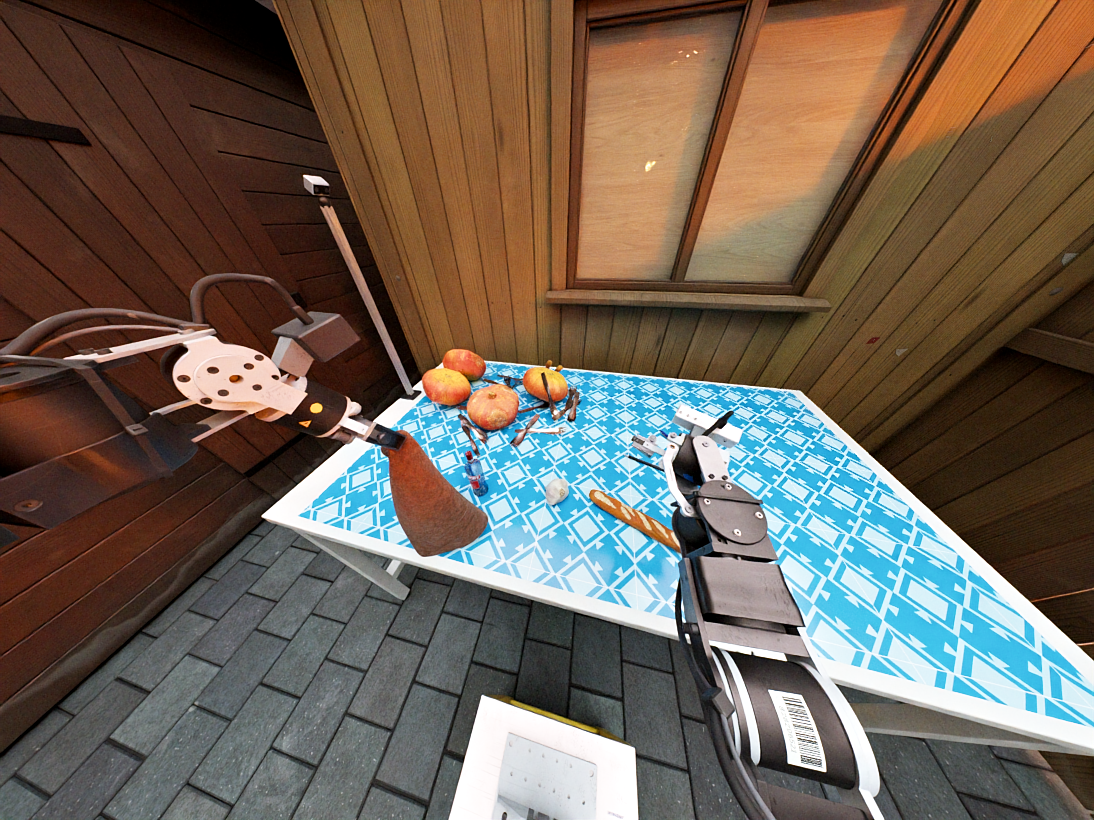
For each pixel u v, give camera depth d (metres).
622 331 1.087
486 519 0.524
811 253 0.808
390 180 0.895
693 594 0.217
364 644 0.973
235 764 0.752
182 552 1.097
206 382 0.180
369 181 0.899
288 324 0.252
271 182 1.271
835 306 0.878
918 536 0.513
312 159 1.440
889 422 1.098
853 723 0.149
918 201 0.686
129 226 0.882
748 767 0.147
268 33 1.196
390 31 0.674
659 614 0.423
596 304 1.022
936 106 0.577
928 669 0.361
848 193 0.704
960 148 0.616
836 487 0.613
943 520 0.962
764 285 0.884
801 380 1.069
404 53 0.695
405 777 0.731
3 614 0.746
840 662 0.370
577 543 0.521
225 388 0.189
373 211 0.960
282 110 1.281
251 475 1.295
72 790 0.717
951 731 0.457
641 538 0.526
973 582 0.446
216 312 1.117
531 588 0.459
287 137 1.315
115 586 0.936
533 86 0.690
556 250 0.926
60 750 0.774
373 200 0.936
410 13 0.648
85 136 0.787
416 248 1.029
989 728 0.417
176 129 0.957
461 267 1.044
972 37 0.516
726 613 0.192
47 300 0.758
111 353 0.150
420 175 0.869
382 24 0.668
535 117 0.728
